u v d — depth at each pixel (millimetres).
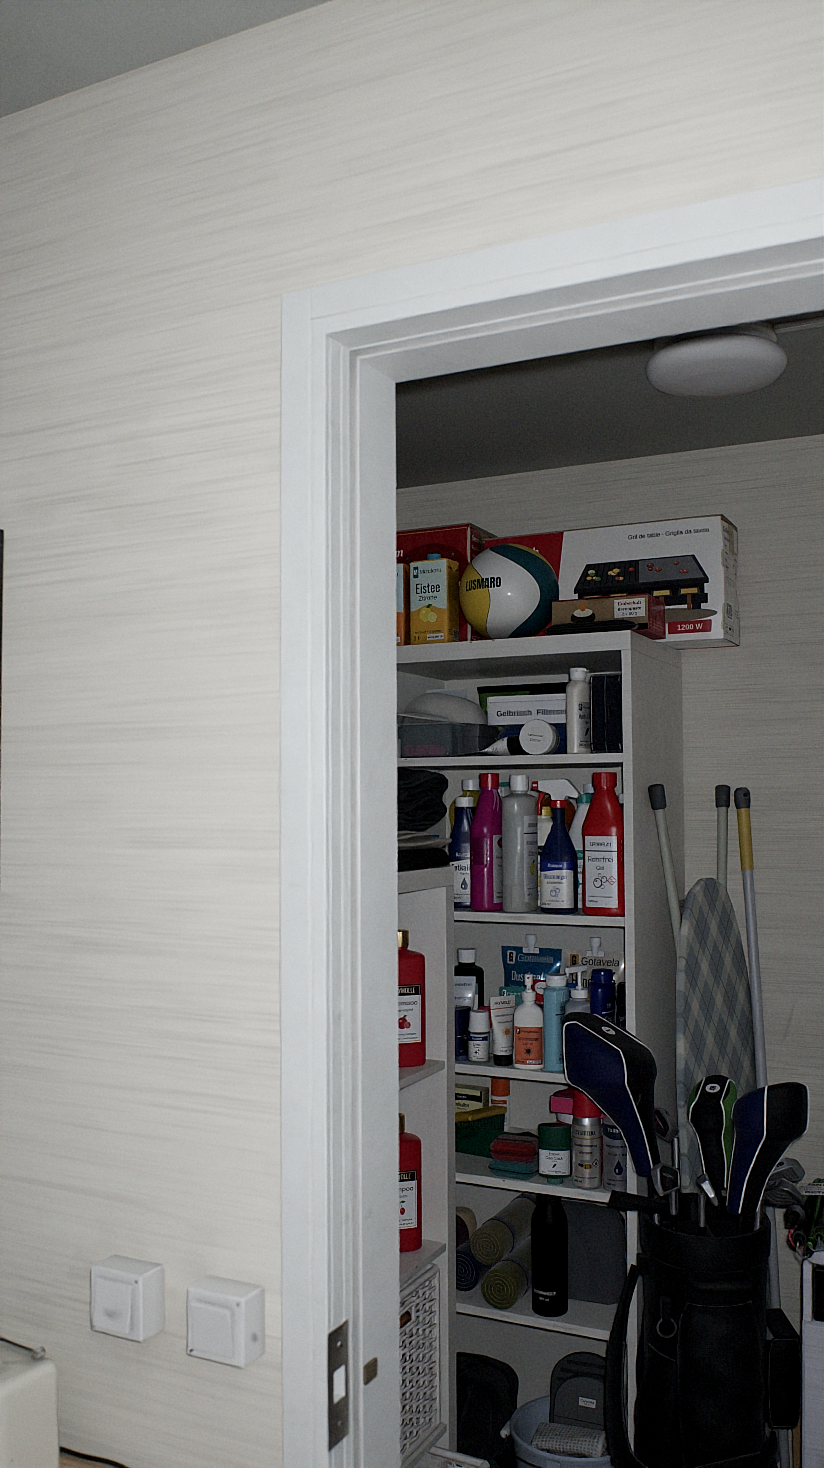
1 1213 1310
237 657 1199
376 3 1160
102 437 1290
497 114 1097
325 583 1145
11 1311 1299
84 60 1276
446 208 1116
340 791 1160
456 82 1117
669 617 2561
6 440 1354
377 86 1156
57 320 1328
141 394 1269
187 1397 1190
